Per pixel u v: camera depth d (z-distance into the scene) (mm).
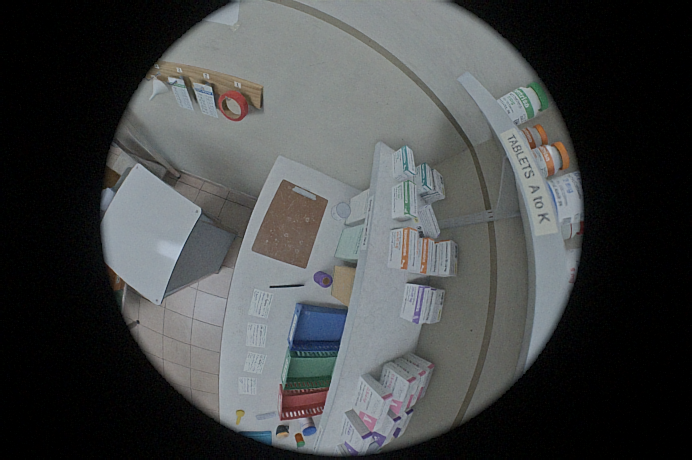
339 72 250
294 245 543
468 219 301
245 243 461
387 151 367
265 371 359
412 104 287
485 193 279
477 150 316
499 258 213
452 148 368
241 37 157
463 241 306
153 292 256
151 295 248
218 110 362
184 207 383
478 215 286
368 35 163
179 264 376
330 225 637
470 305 232
